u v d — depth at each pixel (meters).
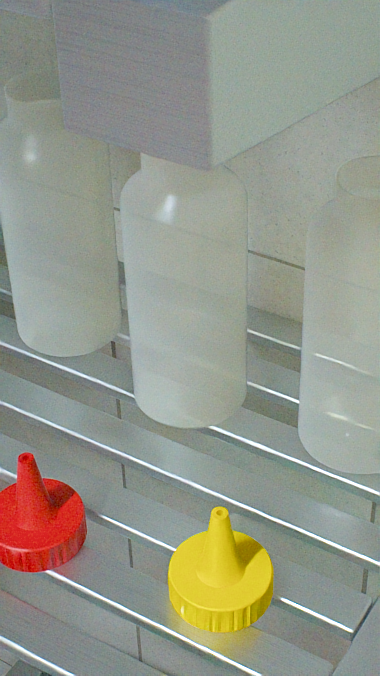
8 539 0.512
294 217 0.642
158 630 0.492
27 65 0.688
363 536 0.527
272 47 0.178
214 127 0.169
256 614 0.488
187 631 0.488
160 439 0.581
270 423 0.588
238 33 0.167
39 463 0.570
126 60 0.170
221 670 0.950
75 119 0.182
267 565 0.496
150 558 0.914
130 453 0.574
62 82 0.179
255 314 0.660
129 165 0.688
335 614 0.493
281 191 0.637
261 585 0.488
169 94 0.169
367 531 0.529
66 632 0.490
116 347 0.790
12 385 0.617
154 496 0.864
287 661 0.475
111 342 0.790
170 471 0.563
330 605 0.497
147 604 0.500
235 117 0.174
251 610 0.485
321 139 0.603
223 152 0.174
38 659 0.480
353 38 0.205
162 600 0.502
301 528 0.532
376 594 0.787
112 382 0.617
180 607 0.489
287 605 0.500
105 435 0.584
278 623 0.869
